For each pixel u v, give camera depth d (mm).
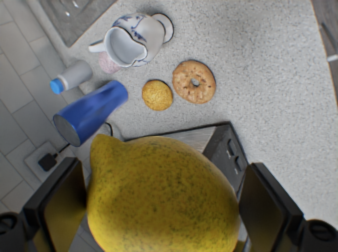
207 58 369
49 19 510
